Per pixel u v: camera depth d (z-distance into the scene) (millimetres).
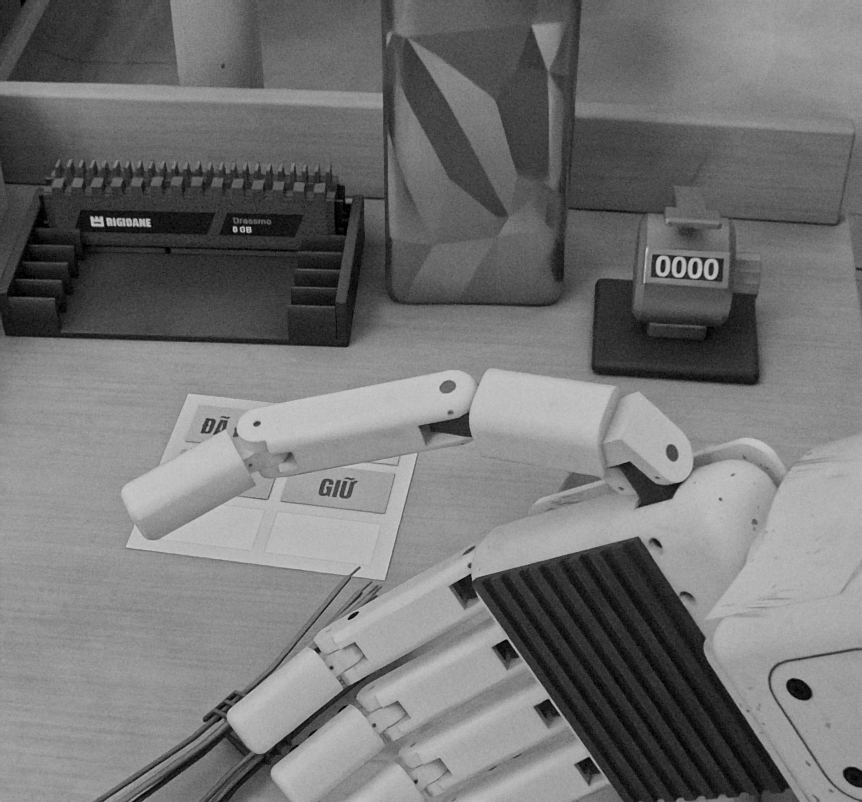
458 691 444
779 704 308
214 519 637
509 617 414
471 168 670
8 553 630
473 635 441
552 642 410
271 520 636
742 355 682
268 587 613
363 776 554
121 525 638
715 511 356
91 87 762
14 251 721
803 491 336
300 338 704
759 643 302
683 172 744
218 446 390
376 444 386
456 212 685
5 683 587
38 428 678
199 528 635
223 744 565
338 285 695
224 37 771
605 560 377
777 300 717
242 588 613
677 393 678
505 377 373
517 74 637
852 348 694
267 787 552
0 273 751
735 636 307
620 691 402
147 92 757
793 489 339
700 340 688
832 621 289
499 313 717
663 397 677
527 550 404
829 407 669
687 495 362
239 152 769
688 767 404
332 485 647
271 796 550
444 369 693
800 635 294
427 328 712
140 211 730
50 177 793
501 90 643
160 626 602
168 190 726
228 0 758
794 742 312
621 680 402
